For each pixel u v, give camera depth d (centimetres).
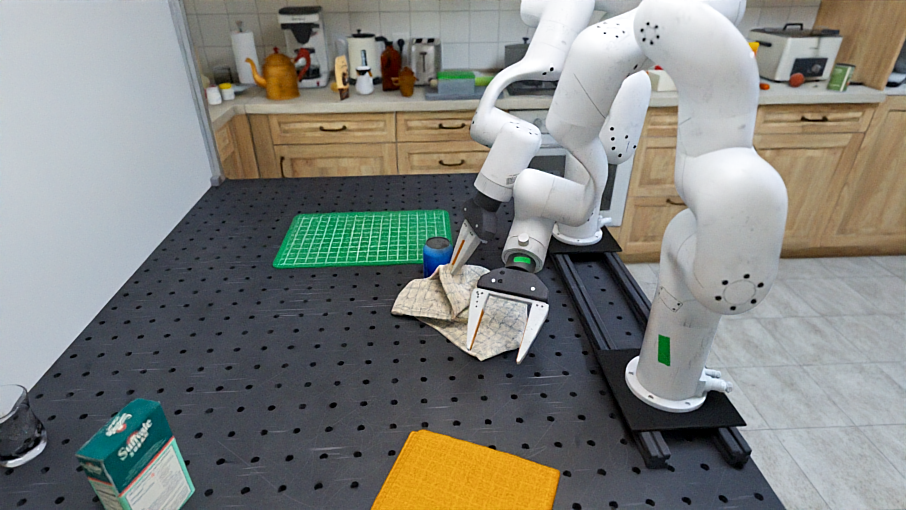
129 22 123.7
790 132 231.9
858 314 231.3
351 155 228.8
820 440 171.5
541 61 93.0
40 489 72.3
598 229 128.2
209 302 111.3
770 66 242.3
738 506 69.1
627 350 91.3
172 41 145.2
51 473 74.5
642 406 79.9
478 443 78.5
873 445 169.6
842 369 200.7
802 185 245.9
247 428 81.3
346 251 129.7
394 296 112.7
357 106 215.5
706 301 62.7
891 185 247.9
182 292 114.8
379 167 232.9
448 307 101.9
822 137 233.8
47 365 93.3
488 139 96.4
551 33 92.4
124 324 104.9
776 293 246.1
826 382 194.7
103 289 110.3
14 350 86.0
